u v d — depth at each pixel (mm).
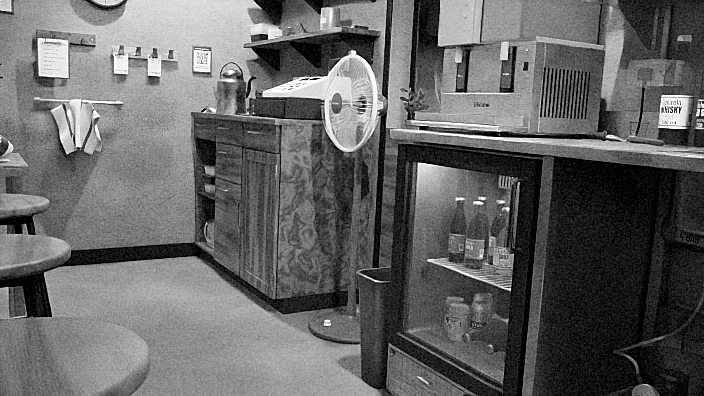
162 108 3808
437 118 1942
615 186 1688
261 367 2362
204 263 3857
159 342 2559
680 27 1763
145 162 3801
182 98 3861
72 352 785
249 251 3173
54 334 840
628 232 1745
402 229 2023
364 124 2688
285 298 2971
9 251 1275
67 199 3606
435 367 1892
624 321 1795
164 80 3791
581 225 1638
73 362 755
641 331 1895
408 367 2037
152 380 2208
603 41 1978
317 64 3576
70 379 708
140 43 3690
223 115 3380
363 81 3190
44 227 3564
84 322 887
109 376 718
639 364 1662
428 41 4605
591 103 1898
